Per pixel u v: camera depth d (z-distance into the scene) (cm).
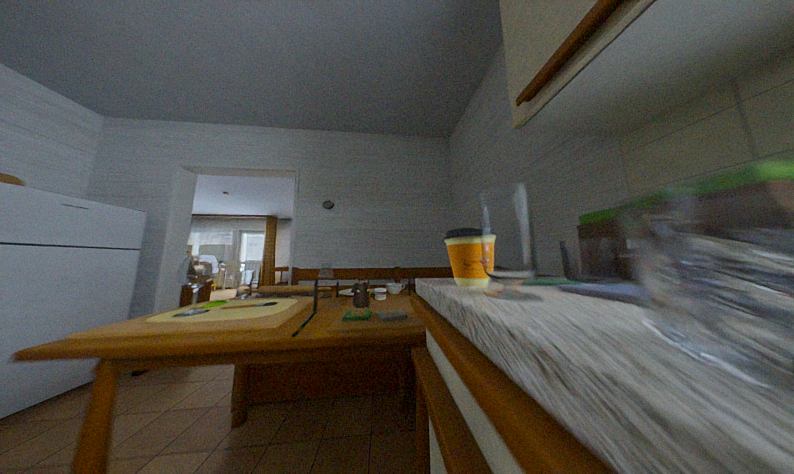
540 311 12.5
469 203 123.9
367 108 129.1
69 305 87.8
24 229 76.7
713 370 5.8
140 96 118.7
